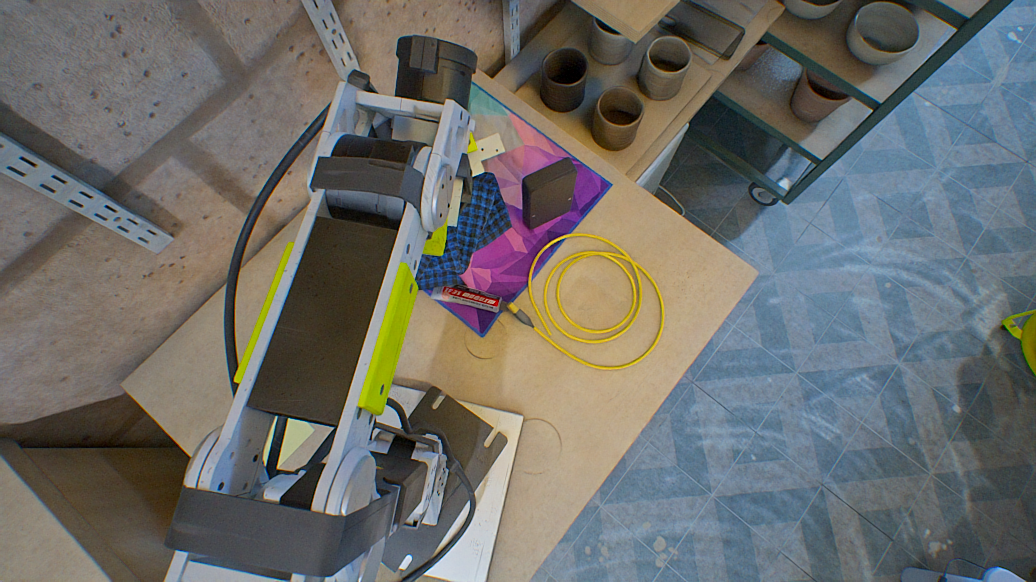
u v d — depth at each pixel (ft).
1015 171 5.742
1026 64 6.138
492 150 1.819
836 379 5.091
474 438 2.302
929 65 3.299
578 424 2.410
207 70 1.845
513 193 2.728
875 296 5.330
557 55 3.108
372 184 1.001
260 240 2.666
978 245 5.494
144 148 1.842
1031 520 4.747
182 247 2.274
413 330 2.528
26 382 2.077
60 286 1.928
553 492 2.327
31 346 1.990
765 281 5.367
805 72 4.372
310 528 0.828
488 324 2.531
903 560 4.647
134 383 2.448
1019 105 5.980
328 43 2.118
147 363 2.475
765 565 4.628
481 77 2.935
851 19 4.039
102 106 1.637
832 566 4.629
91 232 1.889
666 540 4.679
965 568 4.632
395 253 1.008
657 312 2.562
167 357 2.483
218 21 1.763
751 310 5.280
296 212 2.741
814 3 4.051
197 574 0.818
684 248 2.656
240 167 2.251
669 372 2.480
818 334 5.215
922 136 5.857
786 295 5.327
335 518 0.838
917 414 5.003
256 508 0.836
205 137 2.014
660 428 4.950
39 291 1.874
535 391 2.451
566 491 2.329
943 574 4.099
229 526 0.829
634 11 2.033
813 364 5.131
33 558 1.943
